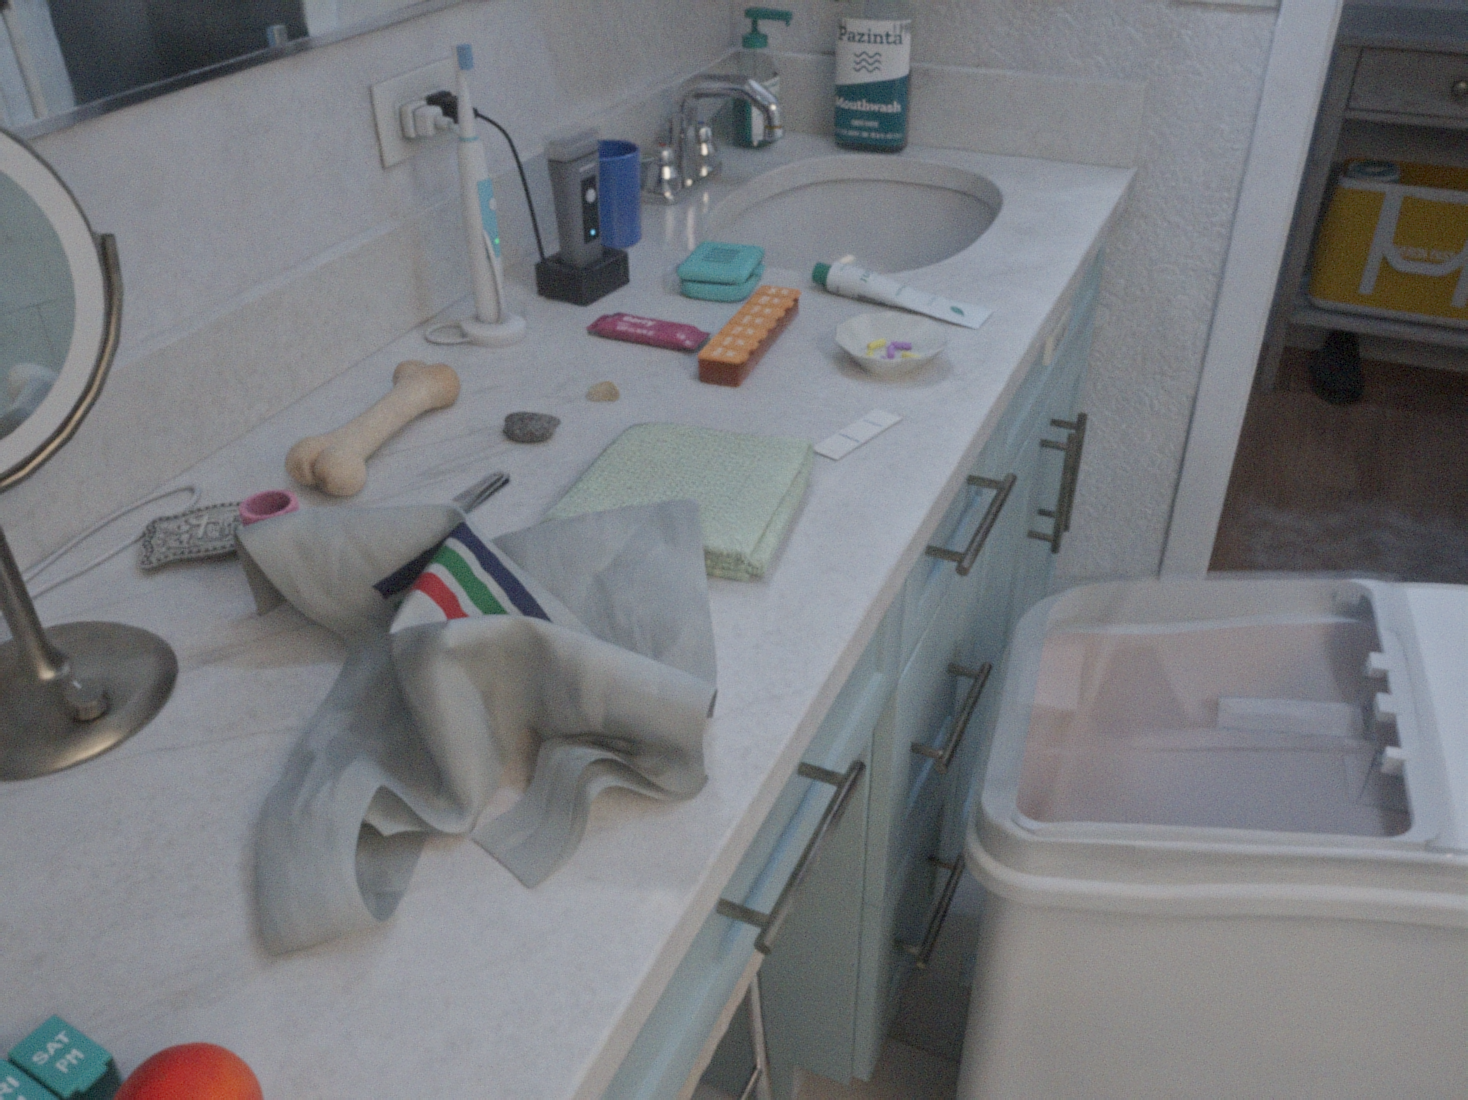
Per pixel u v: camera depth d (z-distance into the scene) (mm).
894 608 966
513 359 1118
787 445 924
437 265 1188
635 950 582
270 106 984
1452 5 2652
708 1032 761
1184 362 1667
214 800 667
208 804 665
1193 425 1694
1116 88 1507
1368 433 2763
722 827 646
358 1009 558
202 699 736
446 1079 529
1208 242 1575
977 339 1138
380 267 1114
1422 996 952
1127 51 1500
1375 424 2797
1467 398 2894
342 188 1078
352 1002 561
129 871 627
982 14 1547
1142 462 1766
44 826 654
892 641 985
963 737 1433
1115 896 960
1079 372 1661
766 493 876
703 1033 752
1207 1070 1069
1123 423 1748
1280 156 1477
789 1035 1355
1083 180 1514
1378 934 932
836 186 1637
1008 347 1123
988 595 1370
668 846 635
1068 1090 1140
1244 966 991
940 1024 1540
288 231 1031
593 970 573
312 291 1043
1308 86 1428
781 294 1166
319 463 905
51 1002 564
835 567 840
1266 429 2785
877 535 871
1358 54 2493
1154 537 1819
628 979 569
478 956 581
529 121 1311
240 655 770
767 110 1414
